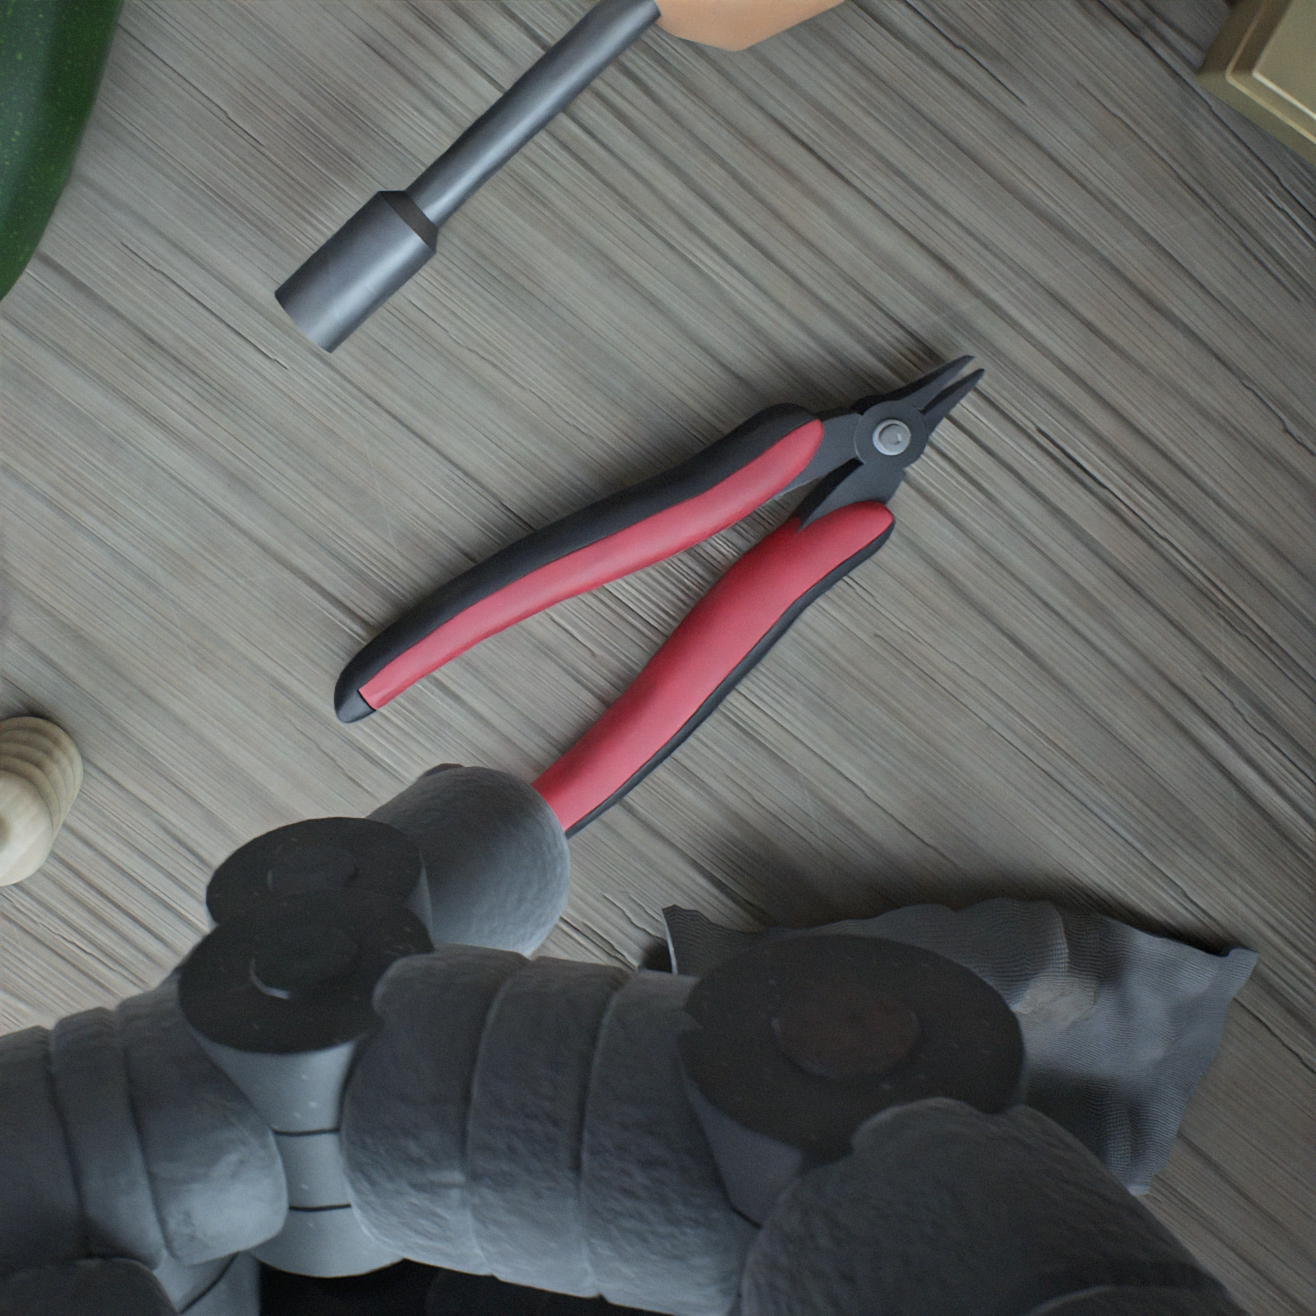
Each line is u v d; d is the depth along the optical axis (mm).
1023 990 227
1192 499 231
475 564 237
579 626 239
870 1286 72
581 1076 93
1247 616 235
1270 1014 249
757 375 230
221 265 229
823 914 247
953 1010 90
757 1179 83
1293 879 244
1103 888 245
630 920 249
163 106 225
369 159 225
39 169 199
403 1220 96
